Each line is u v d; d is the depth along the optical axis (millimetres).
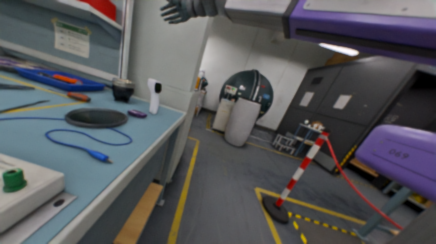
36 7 632
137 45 736
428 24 151
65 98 428
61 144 235
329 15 205
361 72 2425
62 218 138
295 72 3959
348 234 1156
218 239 811
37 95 389
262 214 1090
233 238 842
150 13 682
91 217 160
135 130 364
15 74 500
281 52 3837
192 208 955
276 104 4299
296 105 3909
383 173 200
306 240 978
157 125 441
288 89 4123
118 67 679
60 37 662
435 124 2011
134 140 316
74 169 196
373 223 1127
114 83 516
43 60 709
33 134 238
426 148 165
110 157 241
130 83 538
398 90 1881
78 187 173
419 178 162
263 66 3996
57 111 337
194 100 1040
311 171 2269
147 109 573
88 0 474
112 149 263
